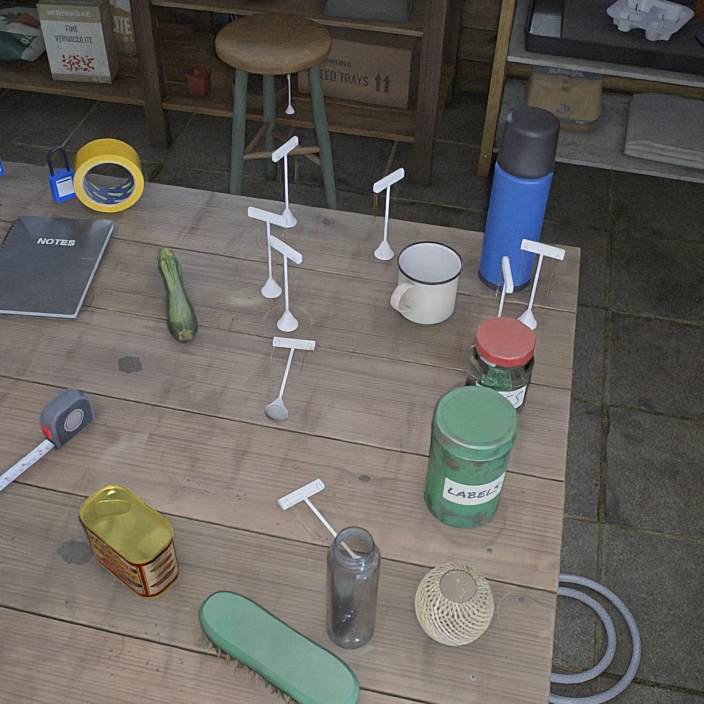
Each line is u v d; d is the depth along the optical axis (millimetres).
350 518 1024
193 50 3079
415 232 1390
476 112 3161
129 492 944
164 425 1112
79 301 1246
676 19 2662
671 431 2167
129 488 1045
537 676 897
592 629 1800
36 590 950
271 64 2237
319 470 1070
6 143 2963
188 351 1201
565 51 2574
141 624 926
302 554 990
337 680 838
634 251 2643
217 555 986
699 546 1942
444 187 2842
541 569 983
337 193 2806
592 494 2032
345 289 1295
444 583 887
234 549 992
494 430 932
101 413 1123
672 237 2696
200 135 3019
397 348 1215
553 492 1056
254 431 1109
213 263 1328
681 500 2026
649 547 1939
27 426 1105
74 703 866
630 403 2227
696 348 2368
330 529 1001
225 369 1180
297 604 947
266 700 874
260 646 860
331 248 1358
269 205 1429
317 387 1162
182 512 1024
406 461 1082
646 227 2726
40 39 2999
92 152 1343
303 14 2561
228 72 2977
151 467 1067
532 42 2575
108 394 1145
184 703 870
